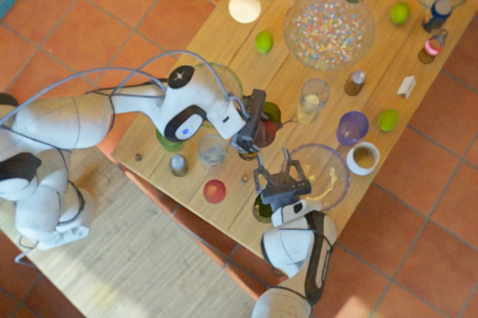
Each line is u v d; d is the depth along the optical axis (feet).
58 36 9.165
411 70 6.467
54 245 6.408
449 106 9.021
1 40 9.135
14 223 6.480
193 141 6.261
